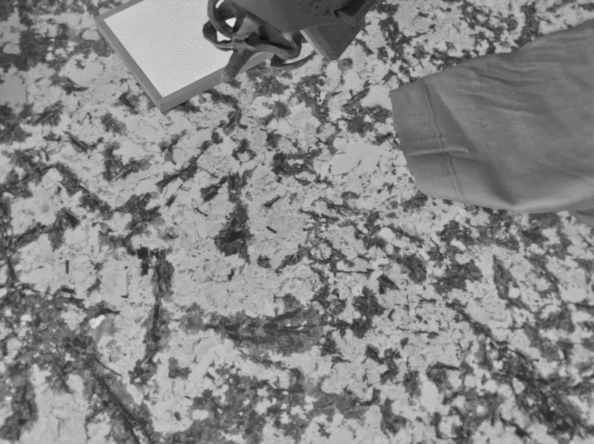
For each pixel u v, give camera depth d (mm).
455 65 765
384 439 625
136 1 794
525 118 729
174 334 665
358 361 651
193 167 728
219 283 682
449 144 722
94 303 678
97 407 642
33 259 696
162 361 656
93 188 722
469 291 672
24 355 661
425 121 737
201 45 771
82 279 687
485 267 681
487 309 665
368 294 674
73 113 755
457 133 728
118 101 759
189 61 764
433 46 774
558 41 759
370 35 782
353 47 777
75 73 774
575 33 760
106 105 758
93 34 792
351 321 665
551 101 735
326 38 407
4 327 672
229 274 685
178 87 753
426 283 676
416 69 764
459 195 695
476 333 657
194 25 781
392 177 718
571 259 681
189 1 793
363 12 355
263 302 674
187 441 629
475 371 645
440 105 744
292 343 659
